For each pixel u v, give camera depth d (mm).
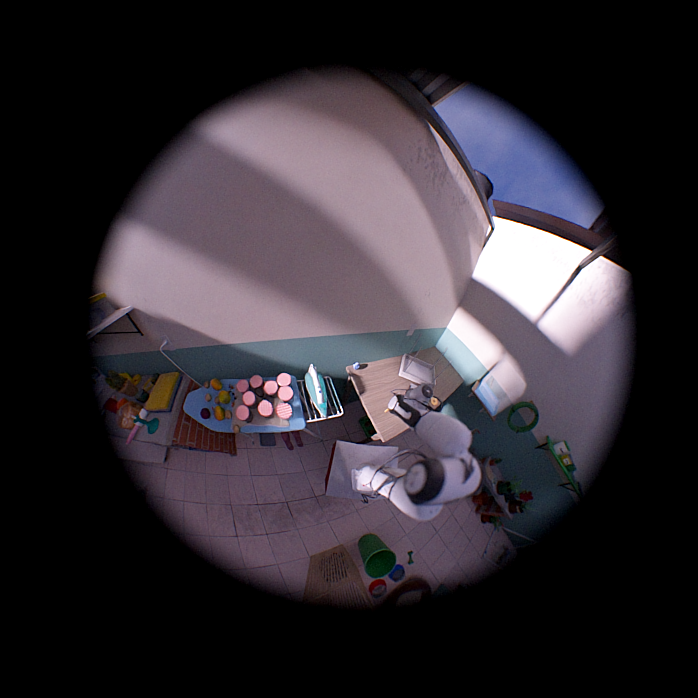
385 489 199
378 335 888
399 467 891
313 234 357
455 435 178
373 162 184
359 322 744
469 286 1006
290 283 446
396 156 163
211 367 414
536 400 315
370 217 381
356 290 604
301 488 517
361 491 368
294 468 671
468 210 412
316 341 700
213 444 294
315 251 408
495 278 707
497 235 515
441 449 180
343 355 871
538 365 362
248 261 296
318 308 581
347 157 152
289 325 564
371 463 547
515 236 355
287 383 590
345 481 417
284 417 444
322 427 1157
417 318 958
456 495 67
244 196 125
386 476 253
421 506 87
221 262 225
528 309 450
